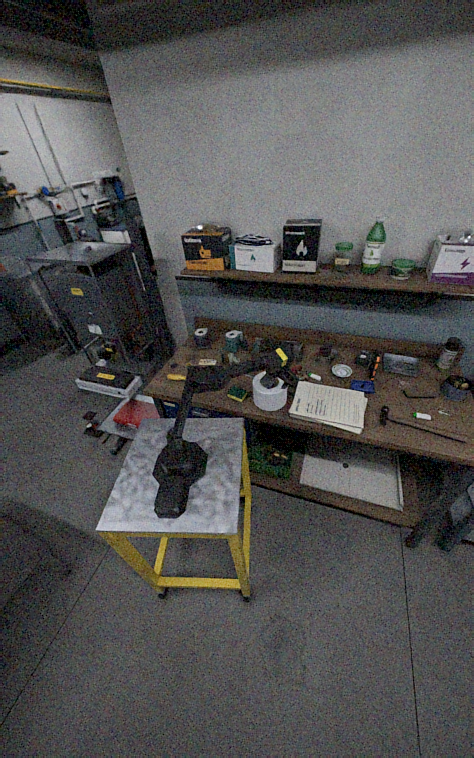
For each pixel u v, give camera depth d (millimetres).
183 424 945
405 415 1176
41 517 1821
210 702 1173
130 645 1324
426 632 1293
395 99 945
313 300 1480
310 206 1218
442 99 912
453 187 1034
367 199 1139
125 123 1248
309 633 1316
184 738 1106
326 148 1081
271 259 1253
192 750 1083
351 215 1190
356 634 1303
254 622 1358
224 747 1084
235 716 1140
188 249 1331
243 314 1675
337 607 1381
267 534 1656
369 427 1141
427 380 1328
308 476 1747
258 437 2000
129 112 1217
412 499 1603
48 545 1687
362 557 1536
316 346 1599
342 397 1250
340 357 1506
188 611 1406
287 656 1262
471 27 811
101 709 1177
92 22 1072
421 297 1302
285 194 1220
